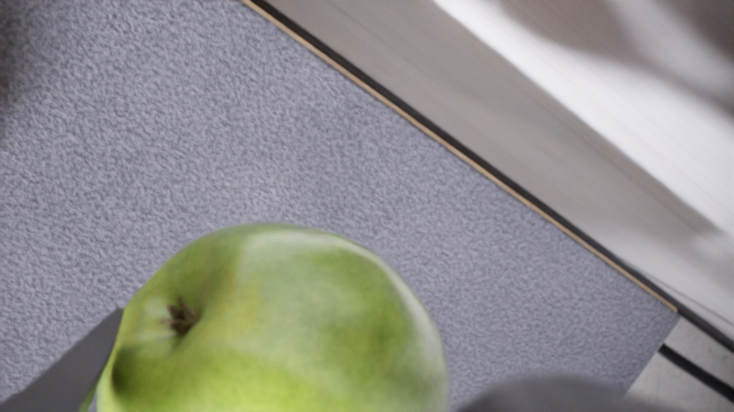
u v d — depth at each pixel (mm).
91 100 313
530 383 58
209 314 172
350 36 759
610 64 295
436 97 774
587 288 397
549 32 308
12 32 300
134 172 324
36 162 313
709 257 600
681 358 1163
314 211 349
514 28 336
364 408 166
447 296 377
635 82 296
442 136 1178
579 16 267
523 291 388
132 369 176
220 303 172
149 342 182
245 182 338
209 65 322
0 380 331
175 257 195
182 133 326
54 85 308
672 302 1366
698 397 1481
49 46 304
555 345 401
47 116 310
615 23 250
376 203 356
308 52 331
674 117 307
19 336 328
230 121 330
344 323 169
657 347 418
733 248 496
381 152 351
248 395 162
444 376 185
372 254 190
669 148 359
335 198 350
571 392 56
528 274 386
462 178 364
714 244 528
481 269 379
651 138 363
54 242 323
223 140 331
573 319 400
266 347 164
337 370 165
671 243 666
